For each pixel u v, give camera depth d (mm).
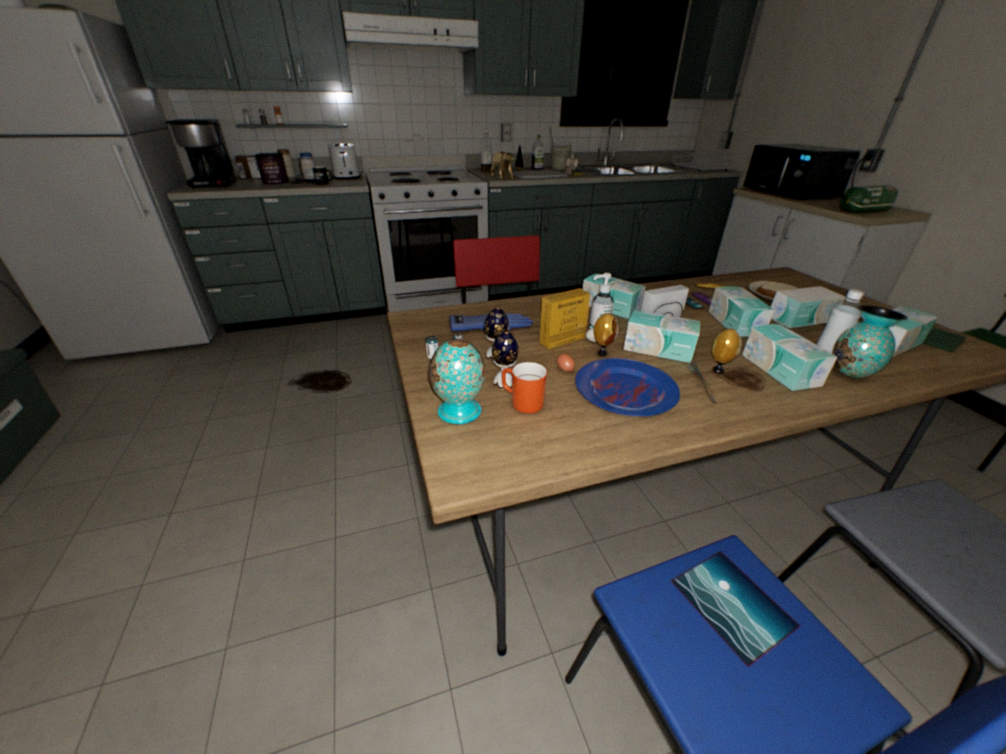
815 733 749
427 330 1378
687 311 1531
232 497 1748
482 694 1181
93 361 2617
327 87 2590
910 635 1329
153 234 2358
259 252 2682
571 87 3006
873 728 756
